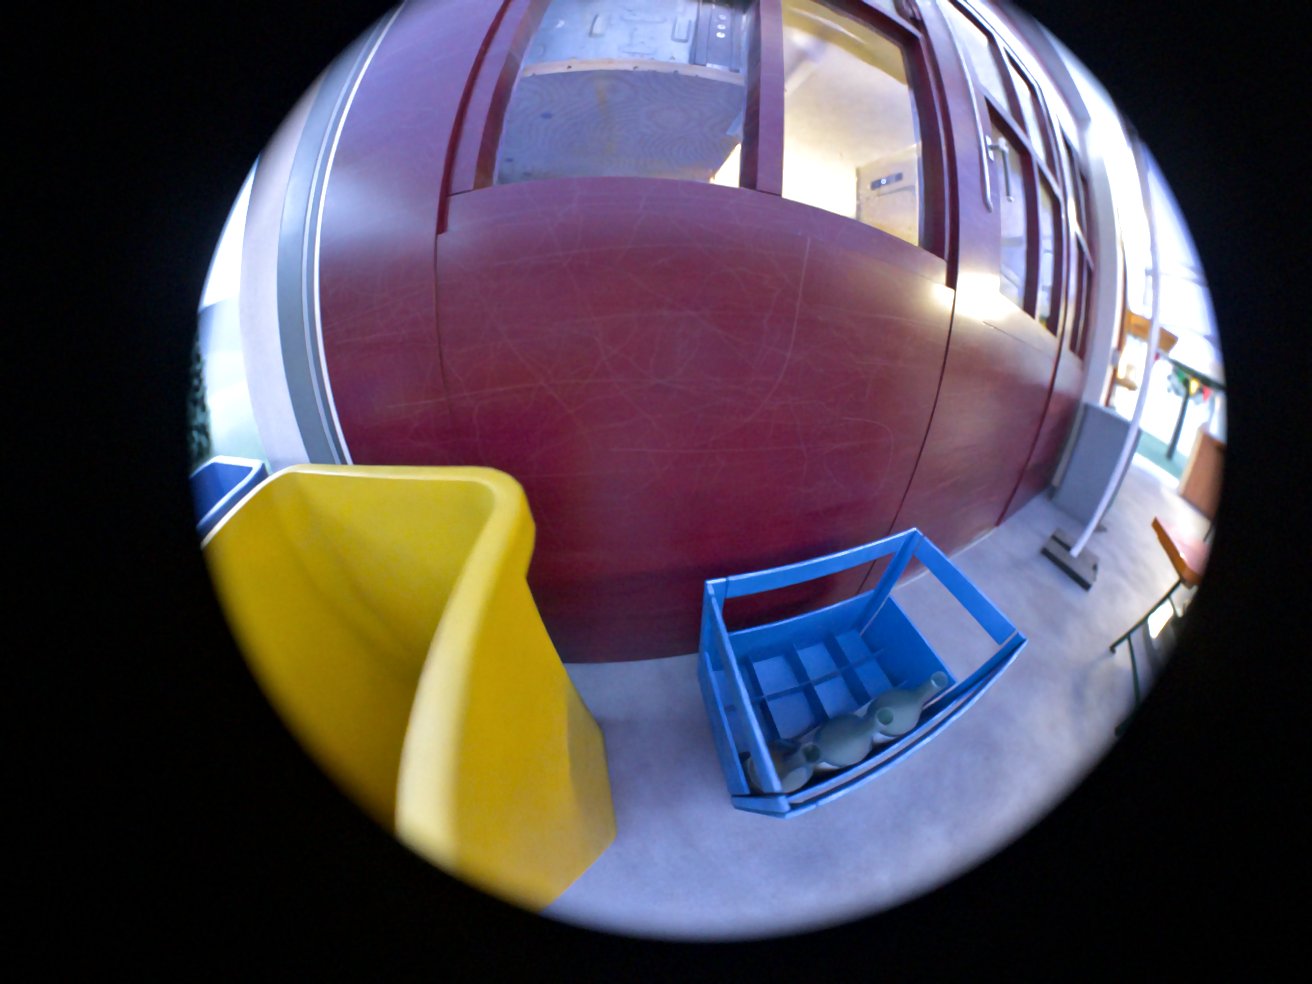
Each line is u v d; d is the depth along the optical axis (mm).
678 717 391
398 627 205
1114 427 561
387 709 129
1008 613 486
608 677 455
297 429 168
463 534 196
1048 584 513
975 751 192
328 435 197
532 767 90
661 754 315
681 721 383
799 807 101
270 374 120
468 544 200
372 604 186
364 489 156
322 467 140
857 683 403
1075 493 784
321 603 115
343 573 161
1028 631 400
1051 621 386
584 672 455
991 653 397
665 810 210
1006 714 230
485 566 118
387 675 168
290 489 111
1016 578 592
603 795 189
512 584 129
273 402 133
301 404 164
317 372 167
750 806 157
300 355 146
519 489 186
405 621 206
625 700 412
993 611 254
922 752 246
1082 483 746
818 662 494
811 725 358
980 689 158
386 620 197
